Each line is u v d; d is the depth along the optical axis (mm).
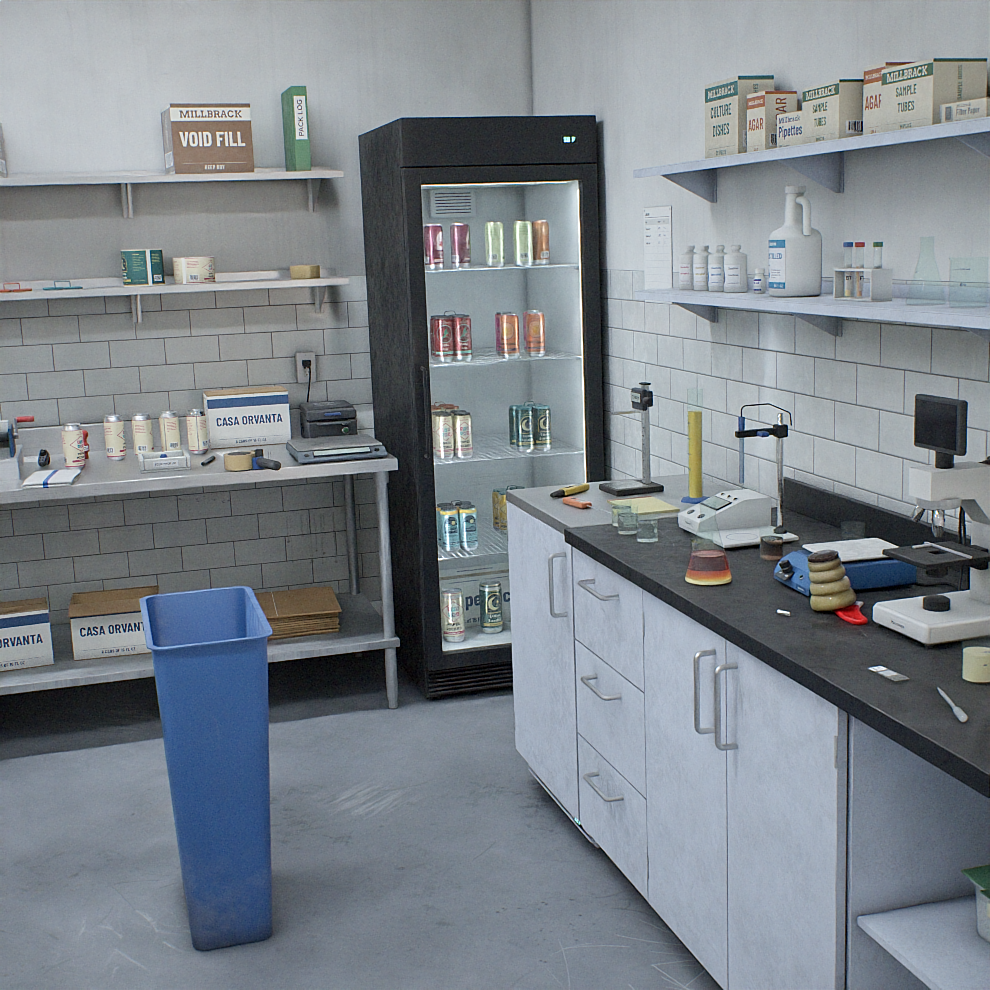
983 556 2380
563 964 3093
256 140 5075
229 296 5143
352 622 4986
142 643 4685
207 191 5056
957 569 2860
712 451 4052
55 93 4852
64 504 5098
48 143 4873
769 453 3706
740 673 2571
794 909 2443
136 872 3630
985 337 2627
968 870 2220
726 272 3548
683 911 2948
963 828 2332
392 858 3655
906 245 3003
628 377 4640
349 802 4031
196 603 3504
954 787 2313
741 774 2606
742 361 3813
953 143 2810
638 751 3124
